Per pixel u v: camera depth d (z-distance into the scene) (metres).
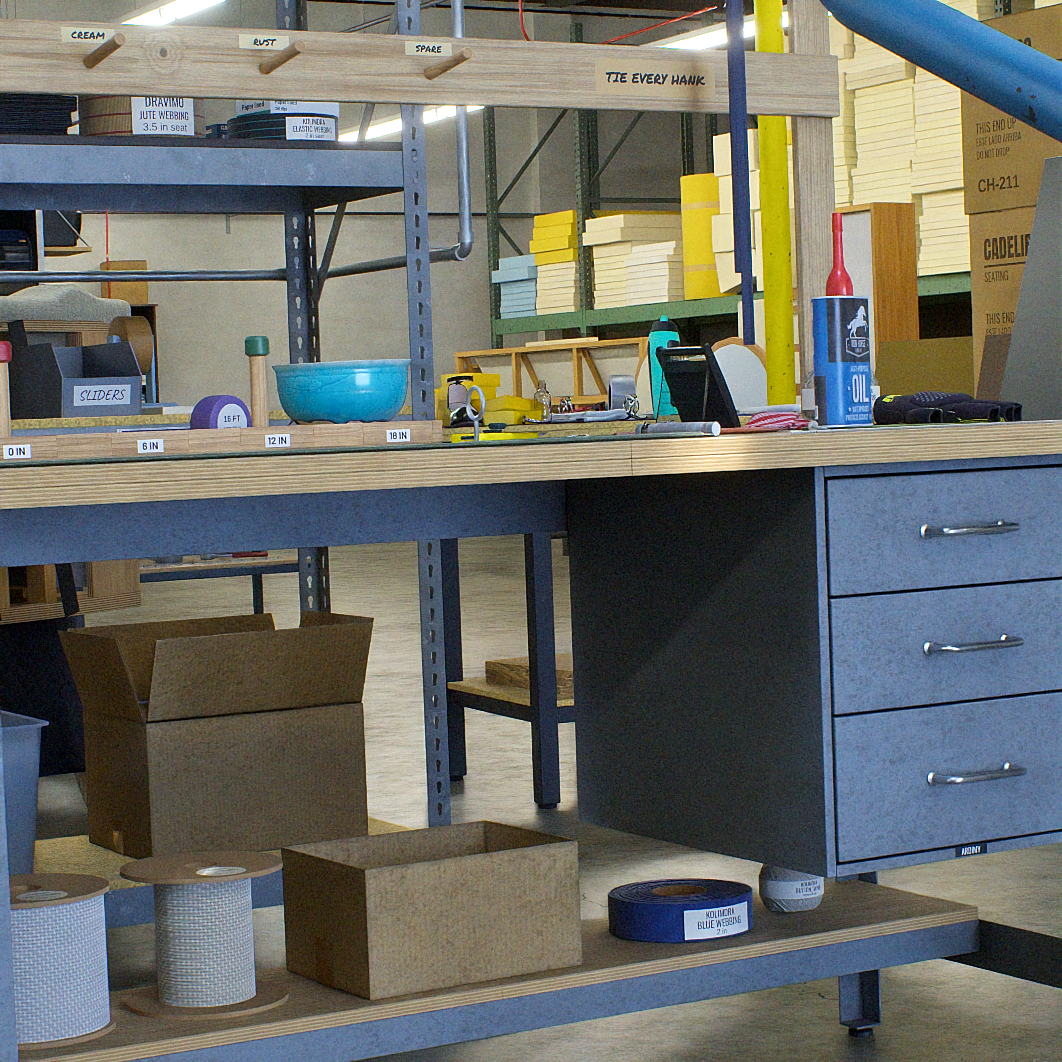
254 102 4.477
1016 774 3.168
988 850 3.205
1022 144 10.438
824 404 3.260
